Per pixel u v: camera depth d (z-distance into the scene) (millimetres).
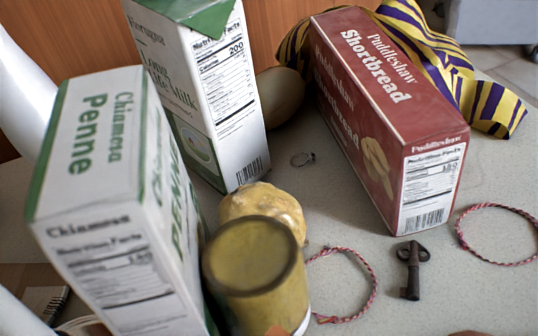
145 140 233
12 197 495
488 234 380
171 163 286
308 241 394
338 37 423
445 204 369
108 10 699
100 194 203
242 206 357
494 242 374
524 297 338
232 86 371
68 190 208
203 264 298
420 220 376
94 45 725
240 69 369
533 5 1594
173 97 395
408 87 356
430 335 328
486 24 1678
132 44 747
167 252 227
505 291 343
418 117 330
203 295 299
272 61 868
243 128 405
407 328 334
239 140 409
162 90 407
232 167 421
